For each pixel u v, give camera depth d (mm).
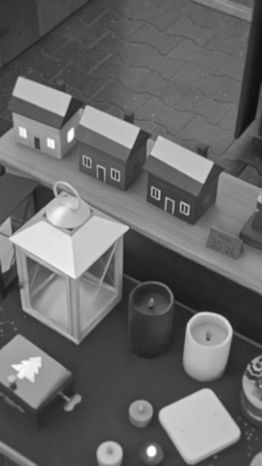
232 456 1328
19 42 3449
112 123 1466
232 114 3271
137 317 1375
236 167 3063
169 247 1451
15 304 1523
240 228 1463
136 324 1390
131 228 1479
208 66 3483
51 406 1341
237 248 1402
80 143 1501
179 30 3655
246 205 1503
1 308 1516
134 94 3342
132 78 3414
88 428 1355
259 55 2875
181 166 1413
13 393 1321
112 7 3765
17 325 1491
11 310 1514
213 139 3166
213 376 1411
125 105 3294
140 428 1357
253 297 1403
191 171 1405
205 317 1400
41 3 3469
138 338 1414
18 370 1347
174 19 3712
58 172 1550
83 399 1391
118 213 1481
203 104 3310
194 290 1485
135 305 1404
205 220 1475
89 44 3568
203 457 1314
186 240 1441
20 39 3451
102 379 1418
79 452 1326
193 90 3369
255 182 3011
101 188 1524
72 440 1340
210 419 1350
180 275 1481
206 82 3408
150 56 3521
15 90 1538
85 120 1485
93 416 1370
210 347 1350
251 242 1427
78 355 1450
